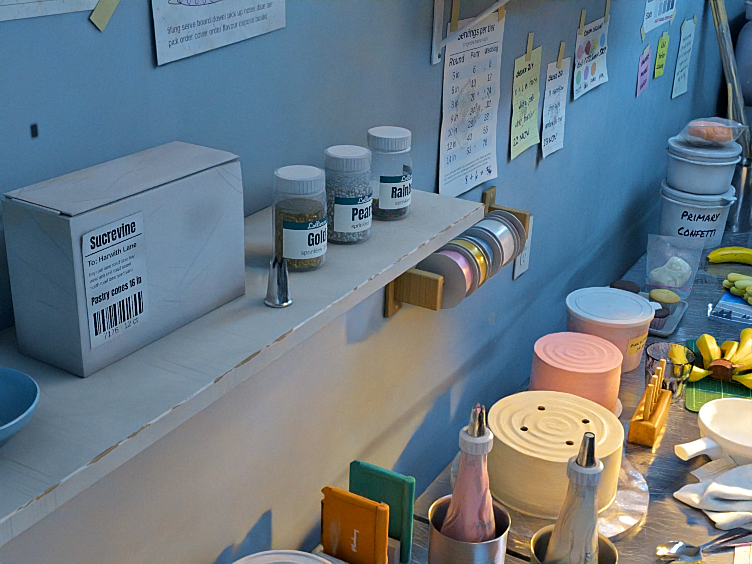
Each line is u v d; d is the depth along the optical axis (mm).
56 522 980
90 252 760
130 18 913
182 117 1006
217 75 1039
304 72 1179
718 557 1443
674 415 1801
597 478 1172
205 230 872
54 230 749
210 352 836
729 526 1499
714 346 1913
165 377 795
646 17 2399
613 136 2390
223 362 821
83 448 700
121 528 1071
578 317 1914
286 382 1305
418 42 1412
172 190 824
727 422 1724
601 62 2162
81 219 746
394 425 1643
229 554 1278
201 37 997
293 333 882
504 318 2001
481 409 1214
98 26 878
